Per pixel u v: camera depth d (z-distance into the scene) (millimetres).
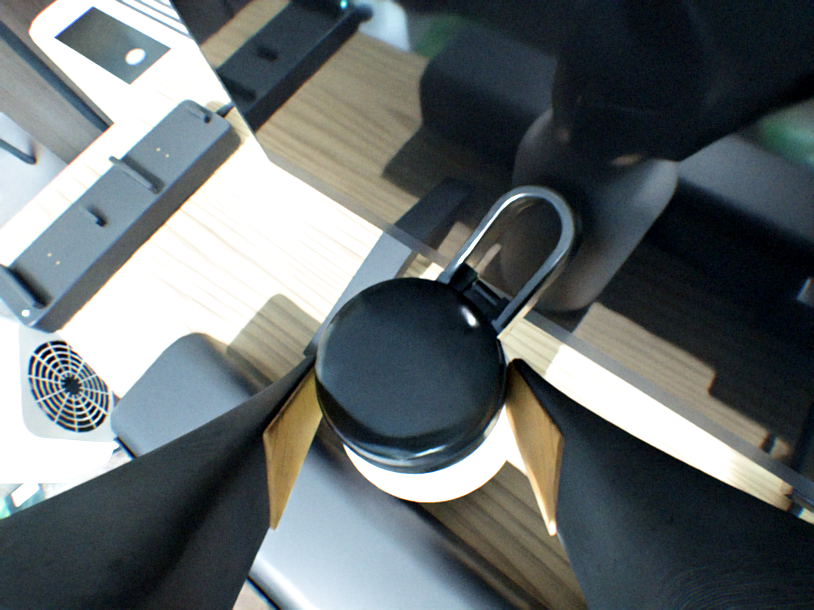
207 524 57
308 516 194
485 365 100
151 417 219
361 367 102
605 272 139
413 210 195
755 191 83
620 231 119
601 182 108
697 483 61
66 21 527
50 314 301
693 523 53
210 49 190
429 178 162
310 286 306
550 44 86
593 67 84
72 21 524
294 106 185
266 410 86
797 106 67
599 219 120
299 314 299
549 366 268
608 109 90
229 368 230
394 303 108
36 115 941
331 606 180
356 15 114
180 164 333
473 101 113
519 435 108
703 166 86
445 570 182
